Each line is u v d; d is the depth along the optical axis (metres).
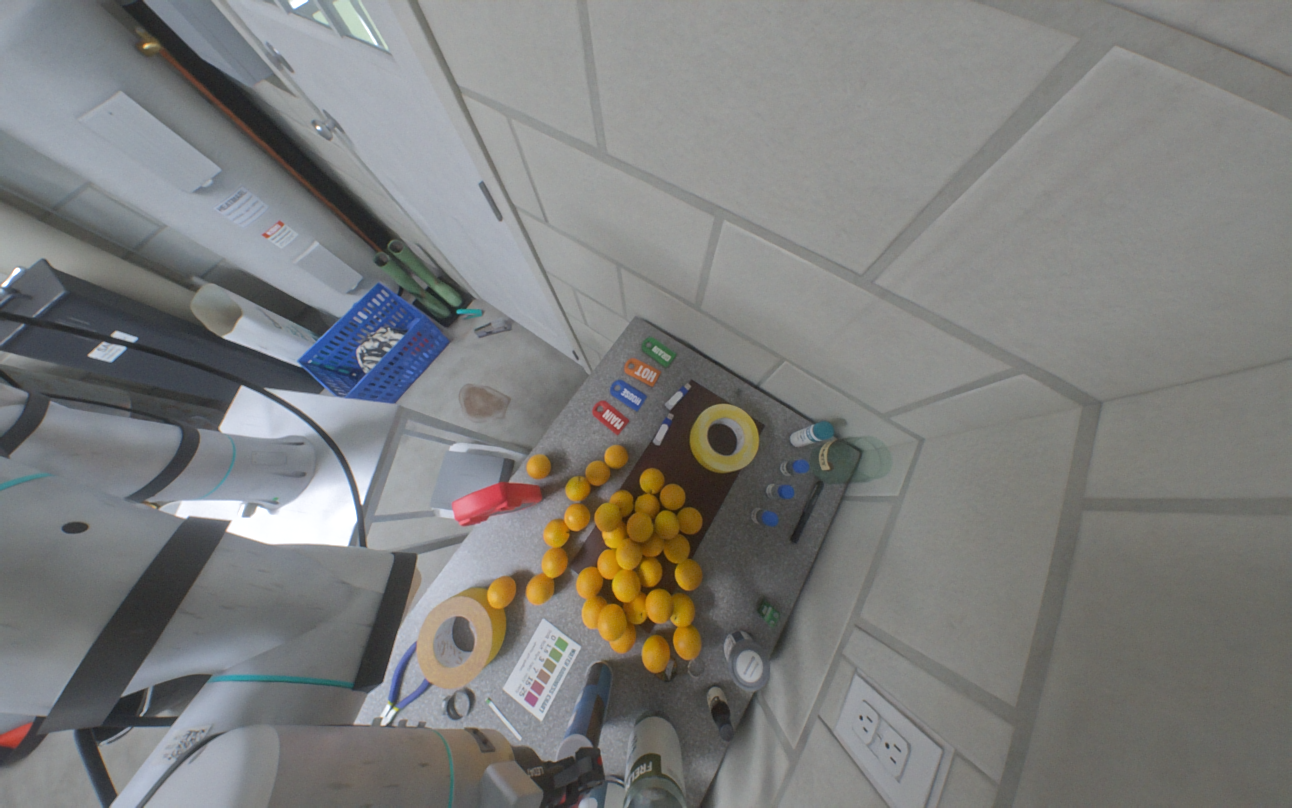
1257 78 0.123
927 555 0.357
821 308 0.391
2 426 0.289
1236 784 0.126
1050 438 0.301
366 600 0.227
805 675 0.421
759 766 0.397
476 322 1.754
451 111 0.492
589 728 0.353
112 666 0.137
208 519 0.192
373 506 0.598
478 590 0.519
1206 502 0.186
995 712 0.226
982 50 0.168
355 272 1.503
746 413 0.570
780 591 0.520
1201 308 0.190
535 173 0.517
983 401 0.353
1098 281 0.213
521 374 1.644
